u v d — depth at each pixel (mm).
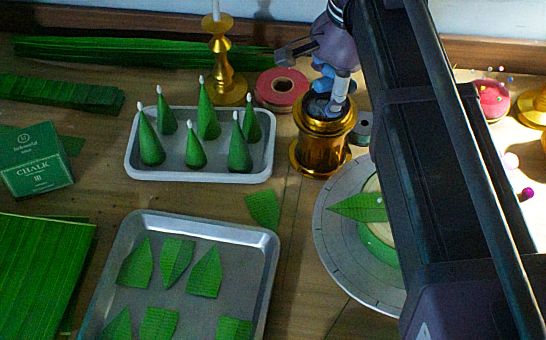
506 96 1041
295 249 936
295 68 1158
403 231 475
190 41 1188
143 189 1009
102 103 1092
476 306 390
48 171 973
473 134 437
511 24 1068
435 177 458
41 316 855
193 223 943
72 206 994
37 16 1196
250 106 1001
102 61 1172
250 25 1135
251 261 925
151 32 1185
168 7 1151
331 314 873
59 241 924
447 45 1104
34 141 963
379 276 832
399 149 475
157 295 898
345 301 884
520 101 1076
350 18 633
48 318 852
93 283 913
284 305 884
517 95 1101
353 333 856
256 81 1142
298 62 1167
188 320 874
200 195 998
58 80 1160
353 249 857
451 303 391
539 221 950
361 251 855
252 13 1133
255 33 1148
